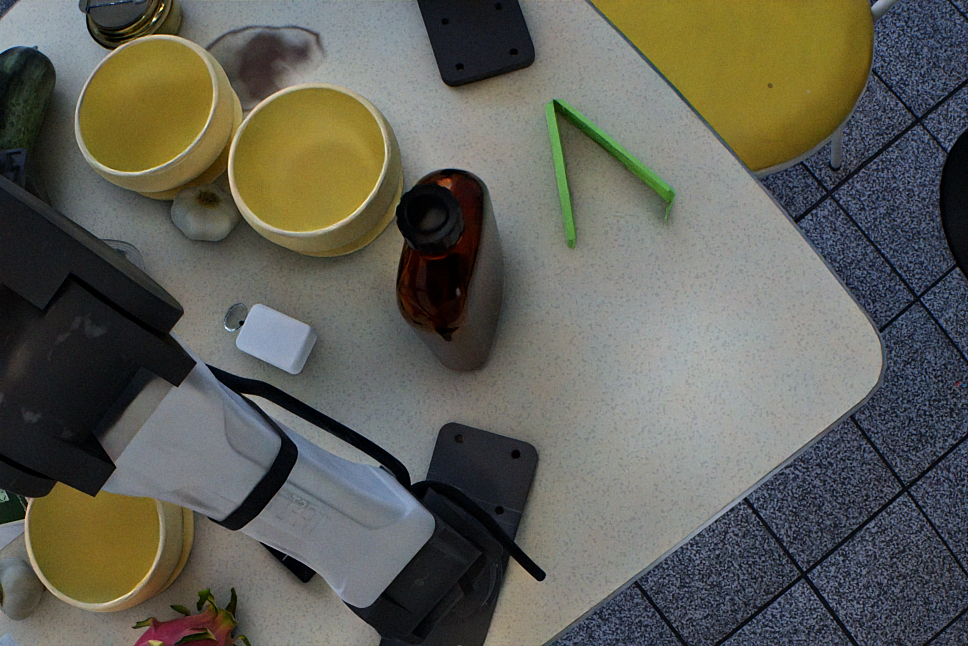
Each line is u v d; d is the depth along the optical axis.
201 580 0.698
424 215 0.425
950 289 1.195
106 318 0.307
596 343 0.618
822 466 1.274
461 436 0.645
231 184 0.598
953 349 1.207
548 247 0.615
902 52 1.155
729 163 0.581
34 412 0.316
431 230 0.427
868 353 0.578
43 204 0.310
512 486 0.632
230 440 0.381
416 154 0.625
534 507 0.641
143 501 0.694
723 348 0.600
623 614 1.363
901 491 1.254
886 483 1.256
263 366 0.668
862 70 0.799
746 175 0.579
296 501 0.425
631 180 0.597
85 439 0.346
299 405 0.461
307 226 0.642
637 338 0.611
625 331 0.612
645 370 0.613
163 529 0.637
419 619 0.543
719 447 0.609
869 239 1.214
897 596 1.272
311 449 0.447
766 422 0.600
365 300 0.647
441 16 0.597
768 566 1.309
